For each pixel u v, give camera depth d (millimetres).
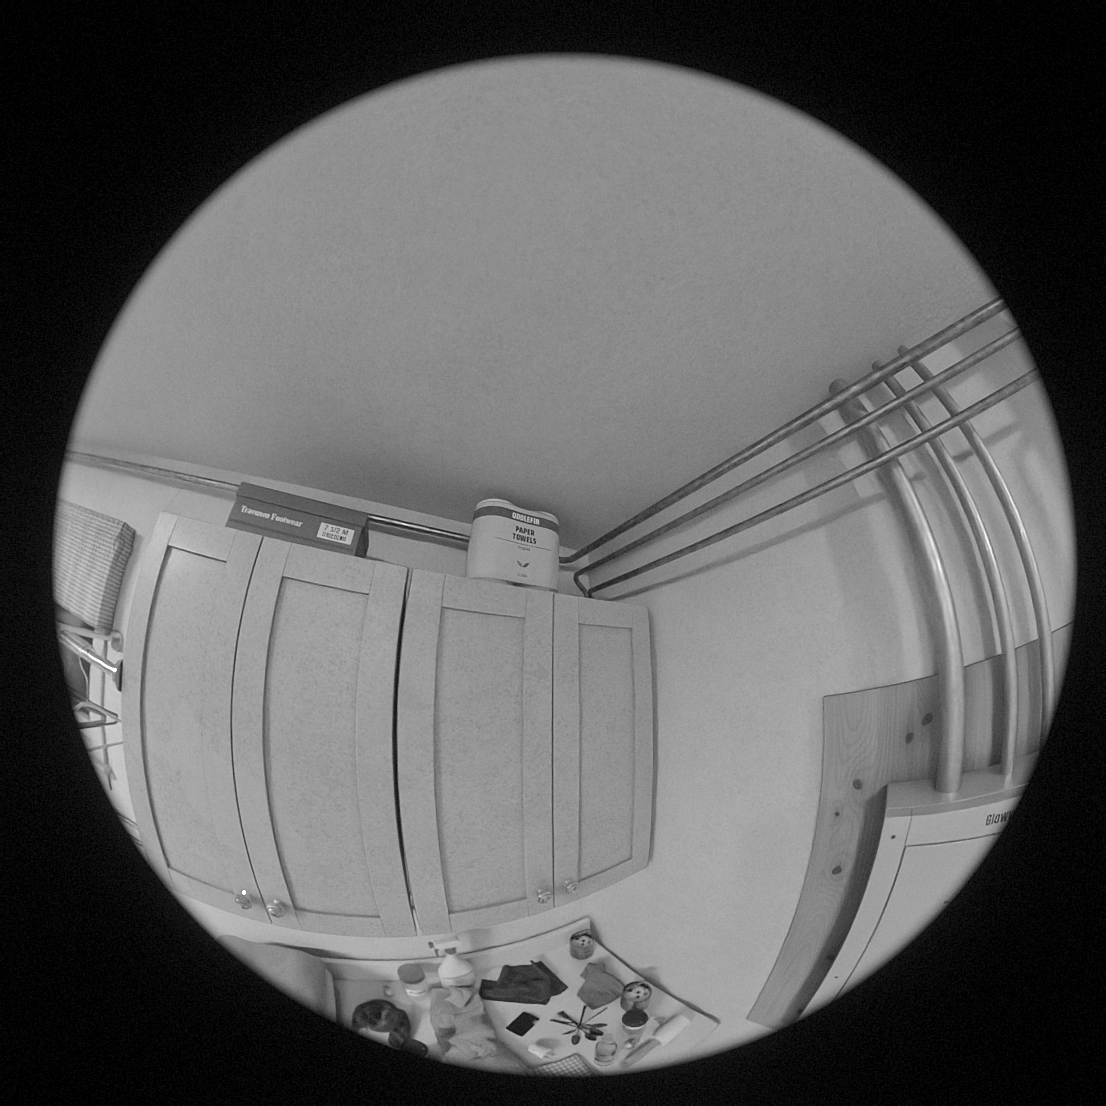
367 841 249
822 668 357
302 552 347
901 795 132
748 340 300
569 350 358
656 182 120
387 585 416
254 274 112
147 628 133
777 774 359
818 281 171
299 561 341
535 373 398
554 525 723
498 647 494
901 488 226
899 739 191
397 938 273
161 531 175
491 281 249
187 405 222
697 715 558
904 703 204
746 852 328
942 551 195
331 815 242
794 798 310
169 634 166
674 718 608
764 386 372
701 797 473
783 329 264
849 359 262
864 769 221
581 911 559
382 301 242
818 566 401
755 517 429
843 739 274
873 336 201
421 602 439
